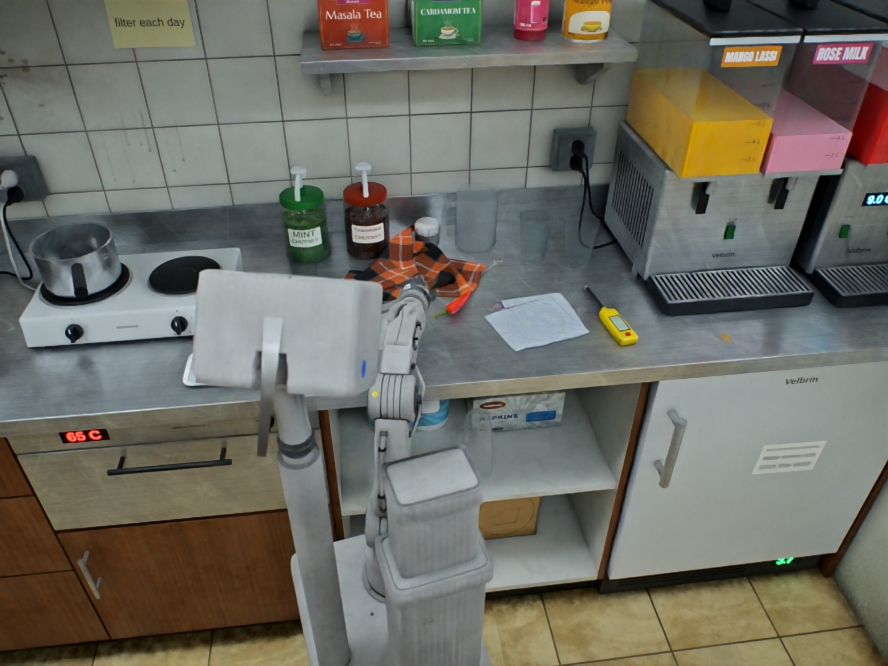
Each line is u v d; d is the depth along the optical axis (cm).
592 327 152.3
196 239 182.2
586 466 176.5
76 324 143.9
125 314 144.6
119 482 146.7
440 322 153.9
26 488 144.5
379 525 115.0
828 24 128.7
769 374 151.3
